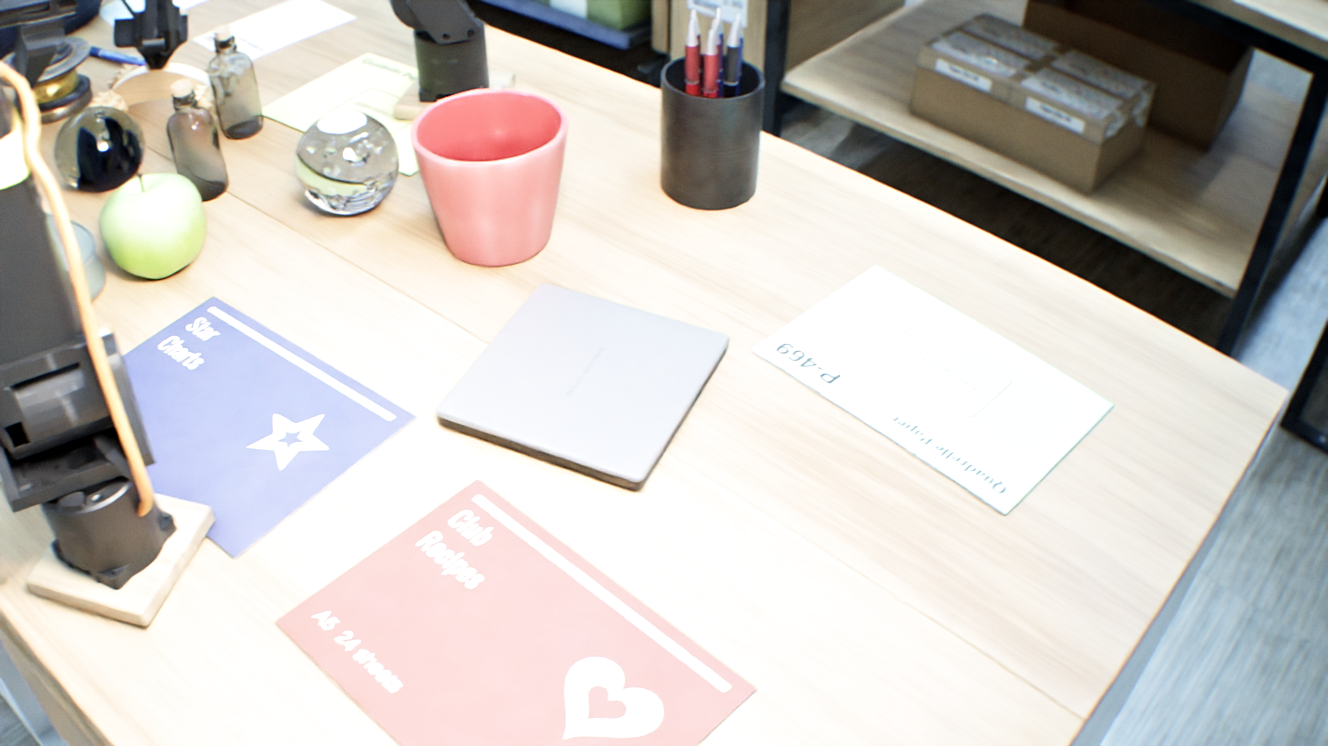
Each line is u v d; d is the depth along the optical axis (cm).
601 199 89.3
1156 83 209.8
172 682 62.5
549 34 305.0
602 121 97.3
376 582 65.6
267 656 63.2
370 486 70.9
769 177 90.1
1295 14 145.5
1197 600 168.1
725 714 58.3
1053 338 75.5
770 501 67.7
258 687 61.9
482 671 61.2
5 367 55.8
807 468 69.2
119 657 63.8
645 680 60.1
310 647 63.0
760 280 81.3
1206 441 68.3
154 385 78.4
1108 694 61.4
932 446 69.2
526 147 84.8
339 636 63.4
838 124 265.2
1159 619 66.4
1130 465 67.4
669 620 62.7
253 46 113.0
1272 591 167.6
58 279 54.3
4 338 54.9
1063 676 58.1
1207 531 63.6
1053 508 65.6
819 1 251.3
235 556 67.7
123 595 64.6
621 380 73.3
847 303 78.6
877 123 220.6
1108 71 202.3
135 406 60.6
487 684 60.7
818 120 266.8
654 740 57.7
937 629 60.8
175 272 87.4
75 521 61.4
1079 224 234.7
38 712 153.5
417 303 82.3
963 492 67.0
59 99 106.0
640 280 82.1
